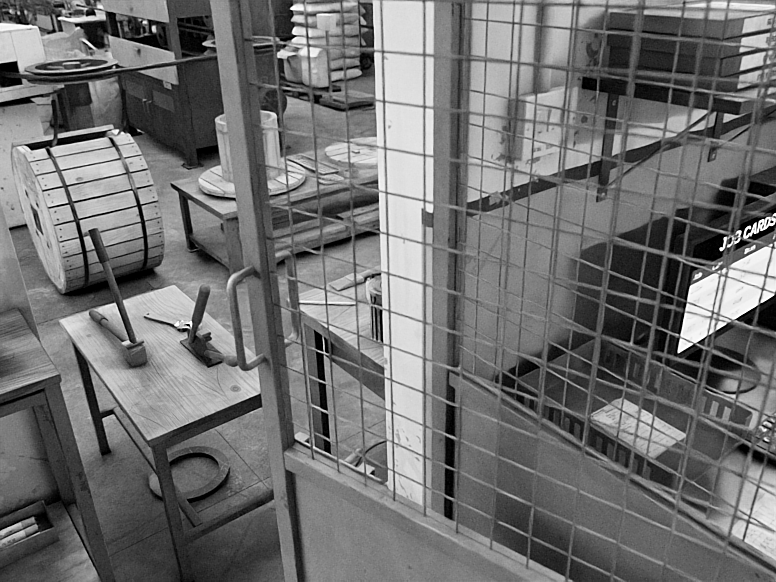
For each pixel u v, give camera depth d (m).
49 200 3.263
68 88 4.192
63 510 1.938
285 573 1.220
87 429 2.677
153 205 3.533
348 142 0.778
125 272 3.702
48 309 3.562
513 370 1.471
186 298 2.430
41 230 3.562
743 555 0.884
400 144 1.181
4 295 1.704
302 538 1.166
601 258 1.531
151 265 3.785
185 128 5.563
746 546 0.886
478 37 1.095
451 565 0.955
